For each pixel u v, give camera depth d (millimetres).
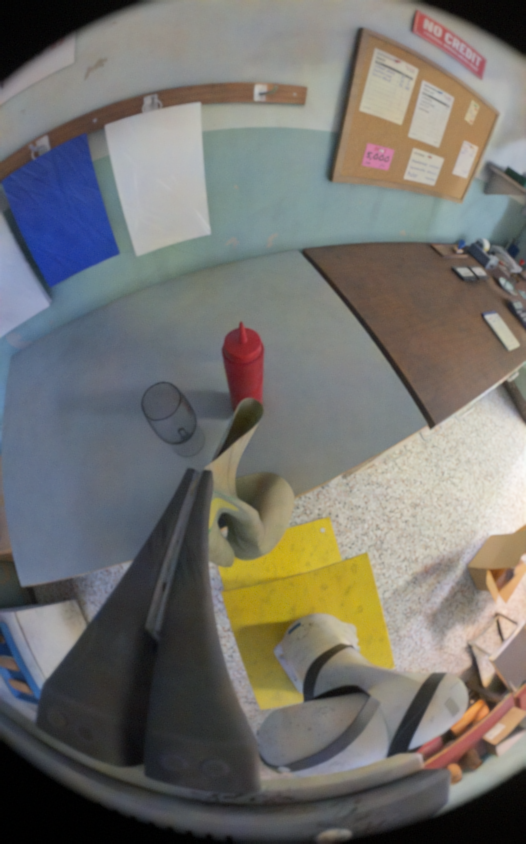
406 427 487
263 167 441
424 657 830
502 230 896
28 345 507
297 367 522
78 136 175
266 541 295
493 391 1547
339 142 407
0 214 187
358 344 562
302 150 423
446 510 1179
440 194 613
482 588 946
